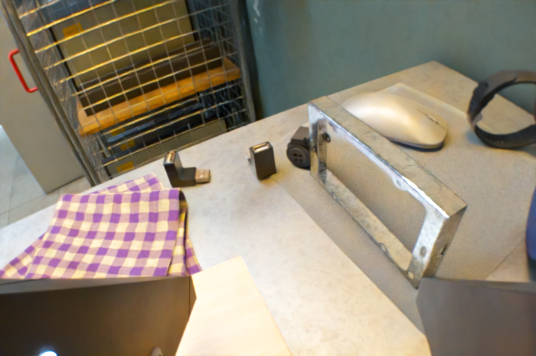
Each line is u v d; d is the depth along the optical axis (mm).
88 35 1004
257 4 839
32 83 1474
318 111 235
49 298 52
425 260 184
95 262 253
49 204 1787
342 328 200
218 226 277
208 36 1240
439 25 380
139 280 88
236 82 1173
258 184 301
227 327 145
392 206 255
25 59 790
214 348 139
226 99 1505
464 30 348
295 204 277
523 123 292
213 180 316
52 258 259
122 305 75
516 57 297
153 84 1059
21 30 727
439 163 276
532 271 190
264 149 284
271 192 292
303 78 800
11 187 1990
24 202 1850
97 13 971
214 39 1301
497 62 324
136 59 1116
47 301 51
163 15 1053
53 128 1653
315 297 219
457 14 346
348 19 550
